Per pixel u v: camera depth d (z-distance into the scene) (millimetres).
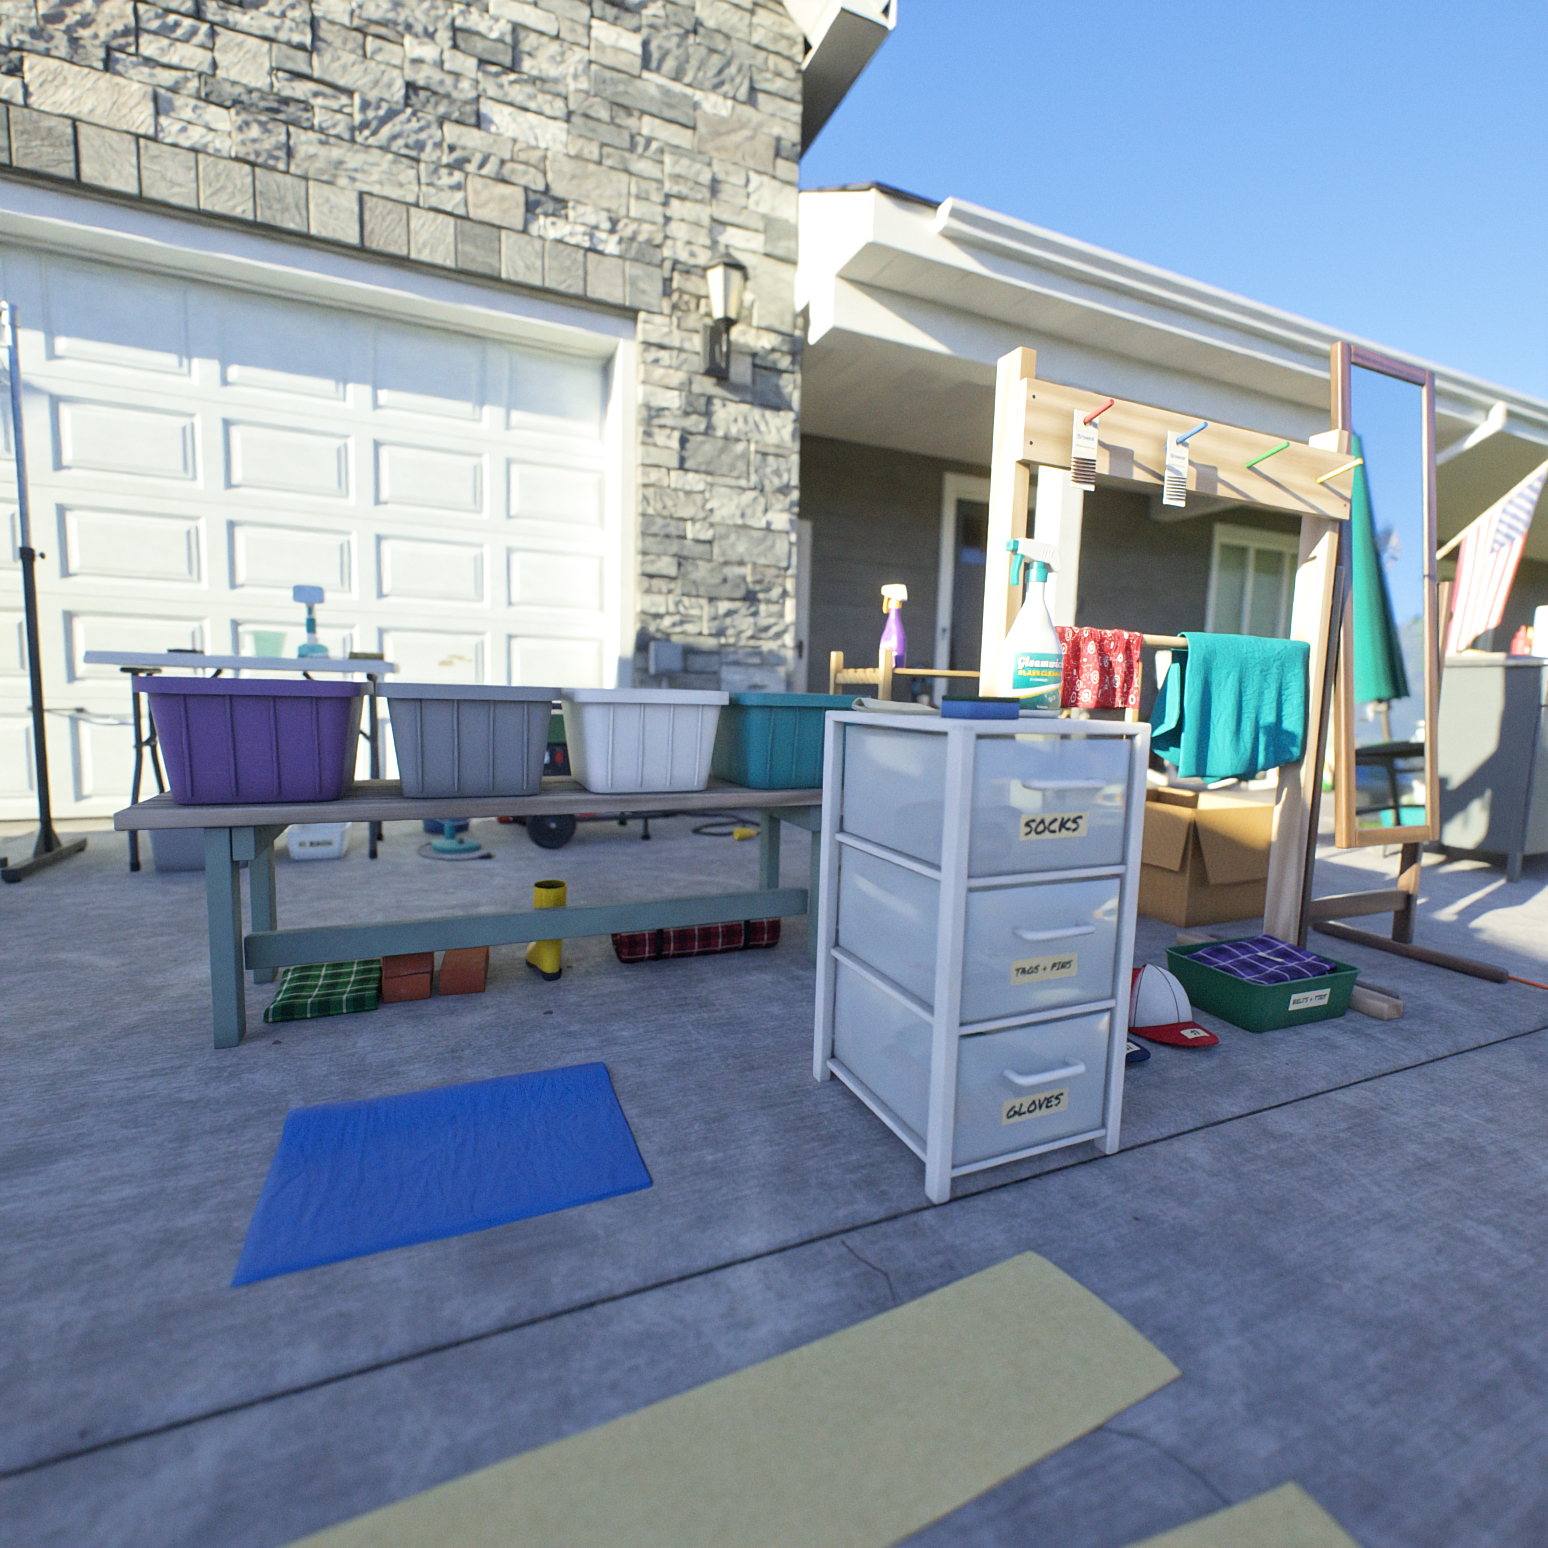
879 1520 628
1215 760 1705
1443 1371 789
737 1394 737
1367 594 1896
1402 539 1954
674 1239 946
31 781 3412
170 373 3463
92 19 2985
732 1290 869
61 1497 631
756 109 4048
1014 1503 648
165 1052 1376
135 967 1767
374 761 2951
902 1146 1155
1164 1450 697
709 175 3965
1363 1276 918
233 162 3198
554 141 3675
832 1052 1352
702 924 1816
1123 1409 735
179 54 3098
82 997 1597
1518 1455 702
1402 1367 793
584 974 1804
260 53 3199
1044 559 1174
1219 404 5008
